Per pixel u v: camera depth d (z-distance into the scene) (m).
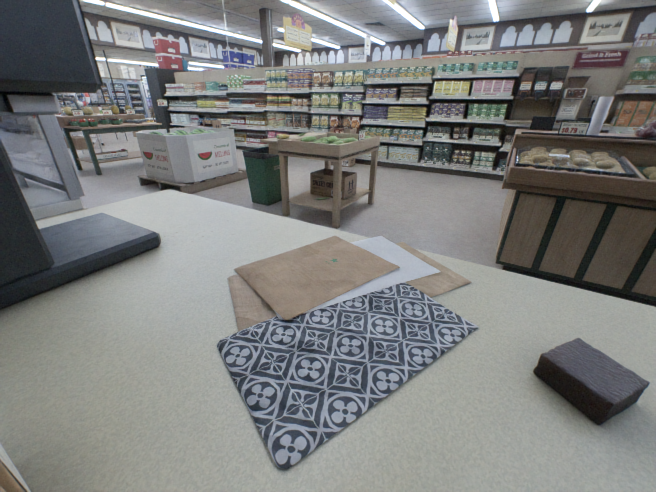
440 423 0.244
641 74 3.642
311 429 0.237
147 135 3.778
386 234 2.780
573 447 0.229
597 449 0.227
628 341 0.331
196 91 7.595
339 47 14.835
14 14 0.318
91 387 0.271
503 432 0.238
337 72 5.599
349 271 0.452
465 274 0.457
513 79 4.543
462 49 10.856
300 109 6.160
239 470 0.212
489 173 4.738
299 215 3.216
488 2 8.210
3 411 0.250
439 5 8.516
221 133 4.090
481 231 2.869
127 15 9.913
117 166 5.438
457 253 2.445
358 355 0.307
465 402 0.262
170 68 8.218
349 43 14.240
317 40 13.283
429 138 5.065
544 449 0.227
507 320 0.361
